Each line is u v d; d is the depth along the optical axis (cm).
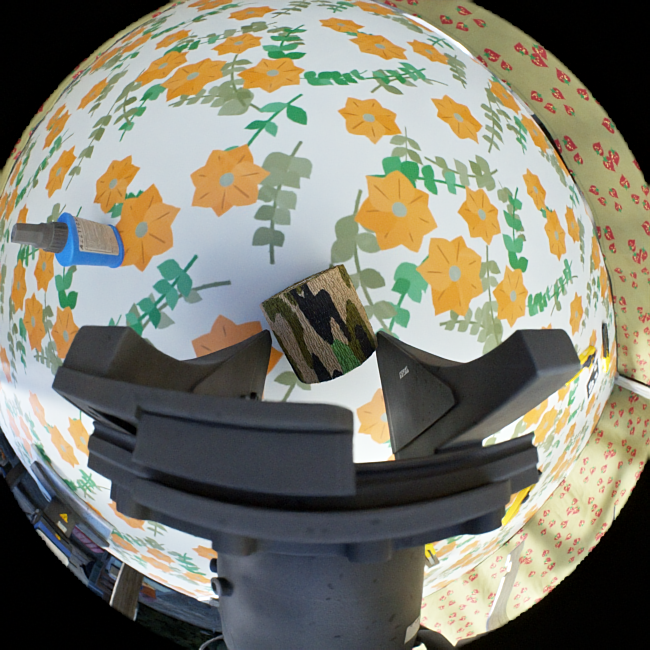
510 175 17.8
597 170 13.0
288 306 12.1
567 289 21.1
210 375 7.2
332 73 14.3
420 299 18.2
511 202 18.2
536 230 19.1
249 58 12.9
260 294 16.7
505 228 18.5
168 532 18.9
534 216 18.9
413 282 18.0
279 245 16.4
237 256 16.1
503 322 19.8
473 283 18.7
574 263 21.0
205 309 16.3
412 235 17.4
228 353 9.5
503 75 14.4
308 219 16.4
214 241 15.7
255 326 17.0
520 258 19.2
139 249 14.9
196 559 20.2
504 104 16.4
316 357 12.7
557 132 16.1
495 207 18.1
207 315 16.4
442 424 6.7
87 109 9.9
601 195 15.9
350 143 15.8
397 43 13.8
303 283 11.9
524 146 17.6
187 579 21.2
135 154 13.3
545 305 20.6
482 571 30.7
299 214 16.2
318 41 13.2
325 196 16.2
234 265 16.2
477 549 29.5
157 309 15.8
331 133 15.5
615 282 23.0
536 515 31.8
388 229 17.1
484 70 15.2
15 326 12.4
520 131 17.2
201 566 20.6
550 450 26.3
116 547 18.7
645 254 10.0
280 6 10.5
